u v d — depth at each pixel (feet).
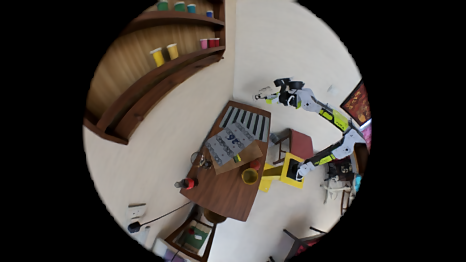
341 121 0.387
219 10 0.445
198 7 0.299
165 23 0.225
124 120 0.315
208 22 0.464
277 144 4.174
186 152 1.358
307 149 2.463
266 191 2.951
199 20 0.367
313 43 0.690
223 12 0.469
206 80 1.236
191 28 0.460
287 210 2.277
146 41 0.230
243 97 3.056
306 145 2.562
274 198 2.743
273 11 0.545
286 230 1.562
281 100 1.123
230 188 1.344
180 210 1.485
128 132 0.360
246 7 0.642
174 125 0.930
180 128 1.057
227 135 1.963
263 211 2.458
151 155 0.665
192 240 1.312
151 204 0.620
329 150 0.621
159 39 0.303
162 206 0.838
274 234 1.649
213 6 0.391
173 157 1.044
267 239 1.545
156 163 0.745
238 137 1.926
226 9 0.588
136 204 0.394
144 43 0.228
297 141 2.682
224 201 1.205
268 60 1.641
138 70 0.307
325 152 0.710
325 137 2.441
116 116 0.263
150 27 0.175
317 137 2.737
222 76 1.722
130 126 0.370
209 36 0.739
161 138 0.773
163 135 0.794
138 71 0.311
